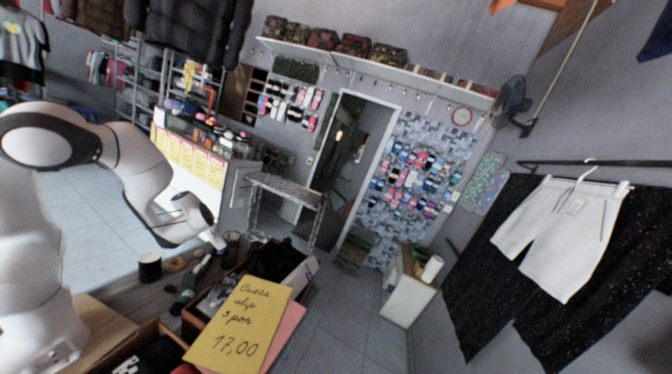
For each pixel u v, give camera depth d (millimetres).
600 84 793
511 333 734
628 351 392
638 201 474
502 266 919
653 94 556
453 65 1743
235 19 910
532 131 1193
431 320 1371
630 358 382
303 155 2473
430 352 1186
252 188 1619
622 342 411
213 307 548
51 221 324
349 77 2102
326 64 2155
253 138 2685
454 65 1740
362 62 1782
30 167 233
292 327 544
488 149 1743
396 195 2054
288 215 2723
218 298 574
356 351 1299
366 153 3414
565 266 574
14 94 1346
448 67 1761
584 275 514
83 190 1650
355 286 1974
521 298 728
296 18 2181
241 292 606
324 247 2459
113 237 1357
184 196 572
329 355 1207
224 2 851
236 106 2743
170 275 727
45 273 297
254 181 1469
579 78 939
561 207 682
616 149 629
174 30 801
